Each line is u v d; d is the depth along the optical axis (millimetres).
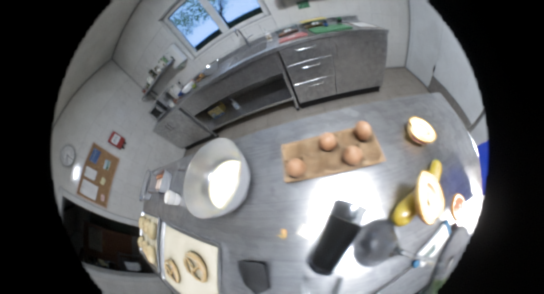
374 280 114
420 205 98
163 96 1522
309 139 327
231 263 259
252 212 315
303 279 168
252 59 1001
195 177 361
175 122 1668
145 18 512
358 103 1299
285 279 196
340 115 339
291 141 370
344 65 999
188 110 1538
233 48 1344
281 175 333
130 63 994
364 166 235
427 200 95
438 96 169
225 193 341
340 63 988
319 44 849
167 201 429
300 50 924
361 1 547
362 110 313
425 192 101
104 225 1534
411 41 645
